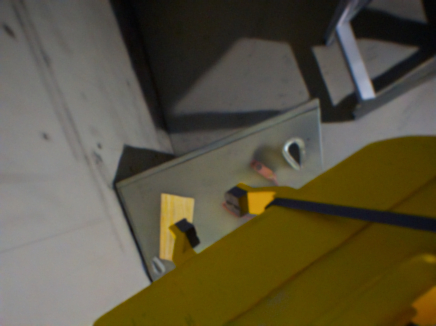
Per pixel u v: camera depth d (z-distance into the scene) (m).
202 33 0.974
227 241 0.093
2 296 0.375
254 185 0.523
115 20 0.874
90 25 0.719
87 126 0.633
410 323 0.087
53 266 0.470
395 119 0.853
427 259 0.051
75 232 0.536
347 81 0.861
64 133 0.552
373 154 0.099
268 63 0.930
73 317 0.495
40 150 0.483
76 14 0.663
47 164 0.494
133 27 1.017
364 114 0.804
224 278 0.080
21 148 0.445
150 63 1.106
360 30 0.794
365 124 0.893
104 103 0.724
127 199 0.687
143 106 0.987
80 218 0.557
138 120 0.923
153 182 0.626
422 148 0.090
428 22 0.729
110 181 0.690
